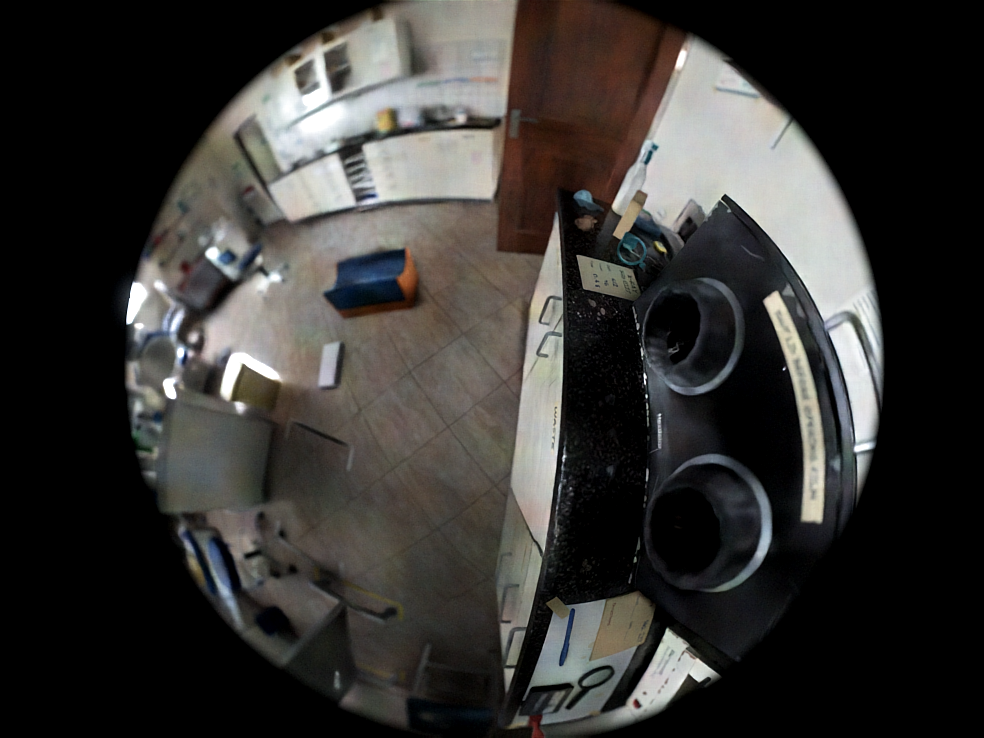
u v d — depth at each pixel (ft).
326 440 3.064
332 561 2.104
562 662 0.337
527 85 1.419
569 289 1.157
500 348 4.065
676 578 0.289
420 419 3.443
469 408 3.591
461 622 1.966
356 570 2.145
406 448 3.228
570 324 1.061
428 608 2.039
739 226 0.345
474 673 1.273
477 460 3.269
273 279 4.573
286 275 4.637
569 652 0.384
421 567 2.411
